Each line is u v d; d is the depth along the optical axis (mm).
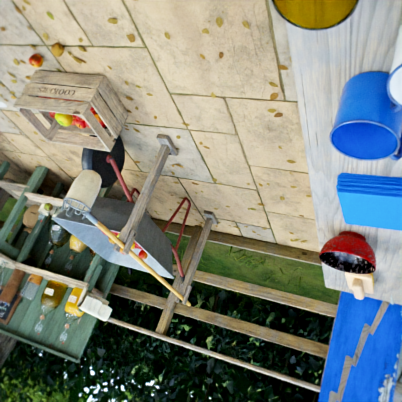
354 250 881
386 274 1083
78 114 2119
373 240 936
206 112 2218
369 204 729
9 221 3588
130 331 5709
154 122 2481
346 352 1240
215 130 2341
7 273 4054
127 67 2103
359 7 454
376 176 714
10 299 3764
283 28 1582
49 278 3519
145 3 1699
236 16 1604
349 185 725
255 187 2787
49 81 2300
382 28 467
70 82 2251
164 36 1827
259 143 2309
